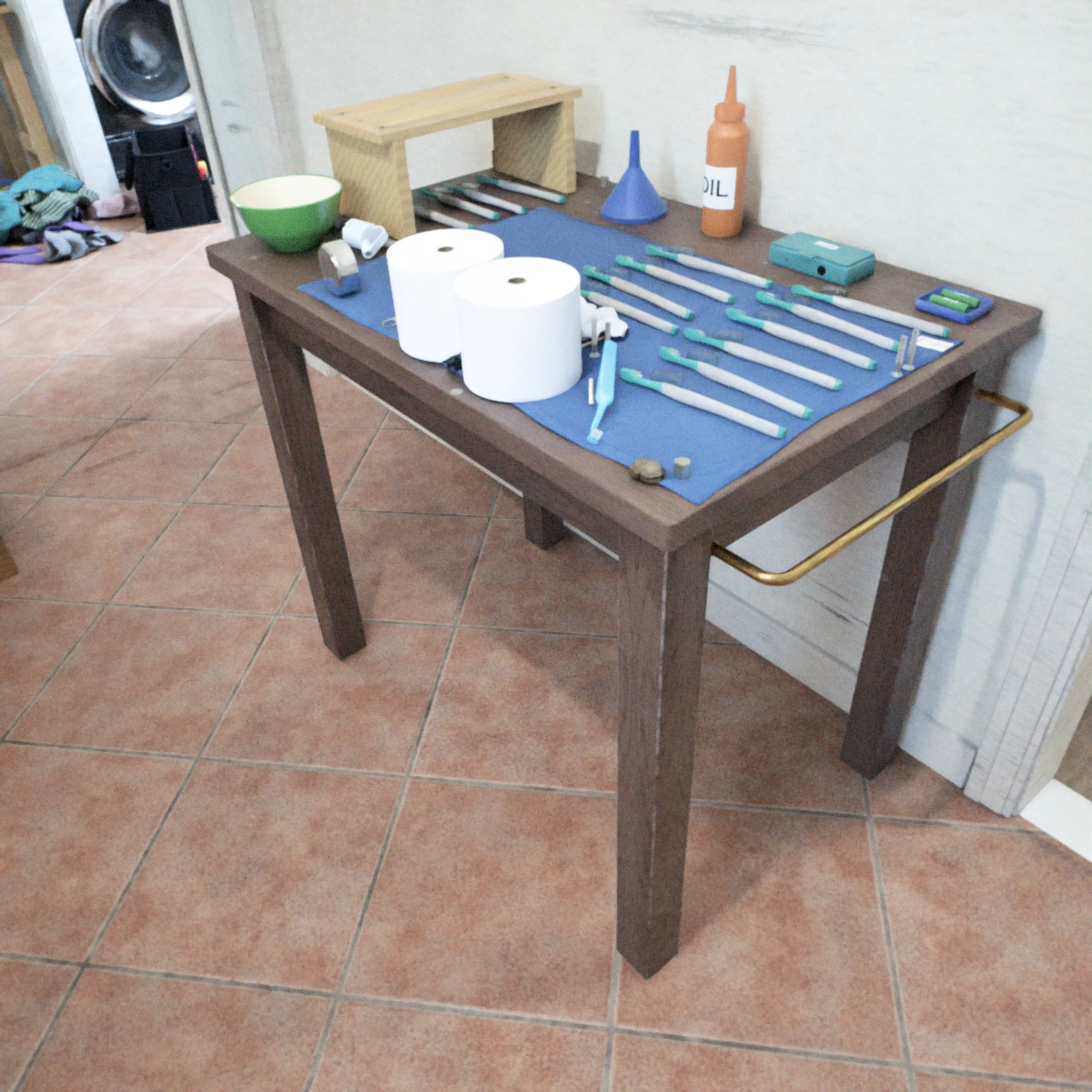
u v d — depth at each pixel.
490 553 1.963
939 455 1.113
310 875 1.371
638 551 0.822
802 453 0.822
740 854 1.368
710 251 1.203
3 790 1.521
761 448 0.821
